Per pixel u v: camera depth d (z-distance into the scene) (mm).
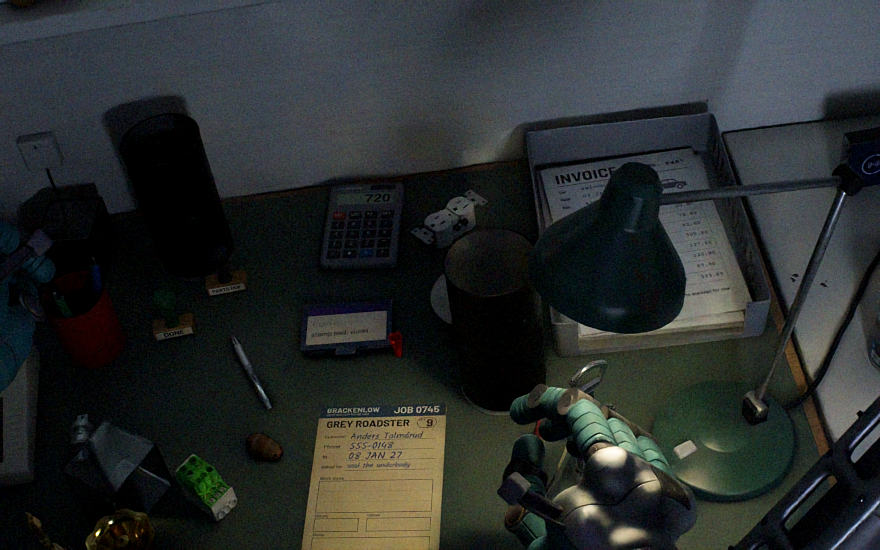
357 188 1665
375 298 1546
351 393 1444
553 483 1298
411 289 1551
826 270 1499
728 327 1447
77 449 1404
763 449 1302
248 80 1581
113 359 1515
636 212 992
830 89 1664
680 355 1431
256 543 1311
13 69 1534
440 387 1436
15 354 1018
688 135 1652
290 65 1570
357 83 1599
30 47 1513
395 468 1360
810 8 1566
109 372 1505
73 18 1427
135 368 1506
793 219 1566
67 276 1498
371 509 1325
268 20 1518
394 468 1360
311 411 1431
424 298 1538
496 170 1690
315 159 1684
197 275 1596
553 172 1651
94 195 1696
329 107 1623
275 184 1709
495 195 1655
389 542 1294
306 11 1514
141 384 1486
